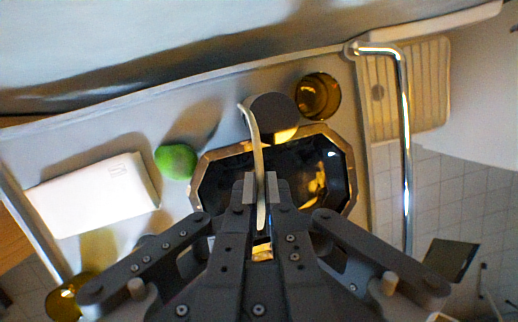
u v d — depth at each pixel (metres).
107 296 0.073
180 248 0.096
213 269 0.077
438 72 0.930
